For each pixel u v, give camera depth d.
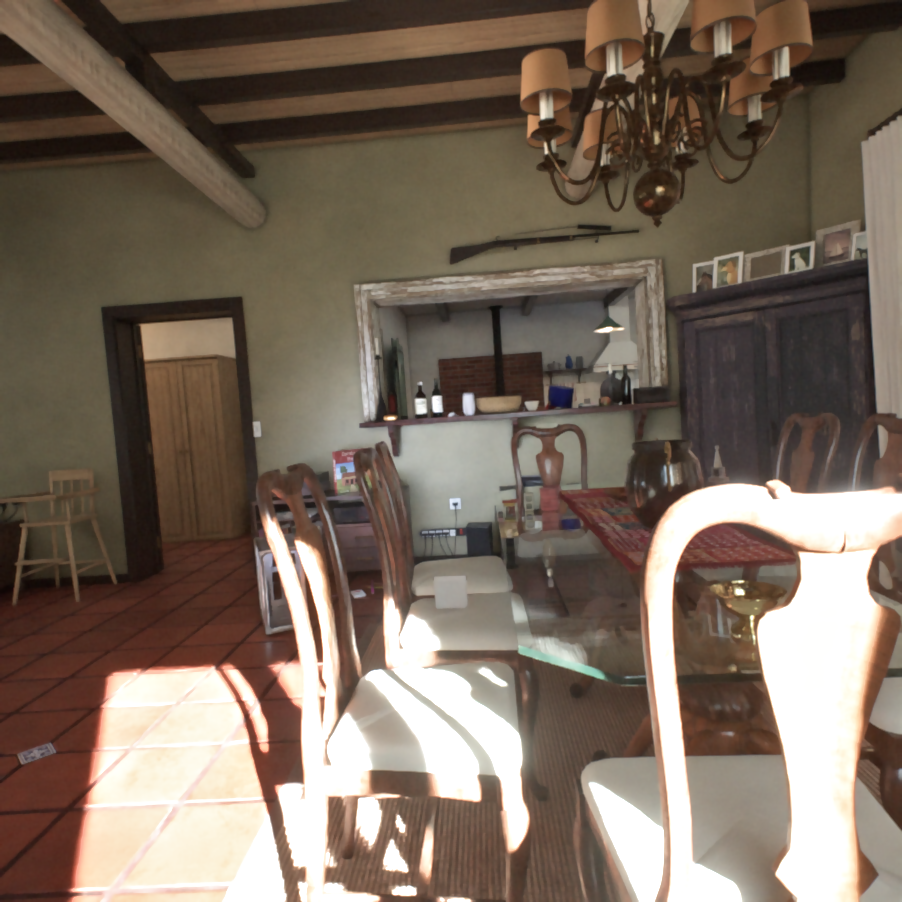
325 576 1.516
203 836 1.861
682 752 0.765
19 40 2.494
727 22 1.757
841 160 4.252
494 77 4.051
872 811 1.005
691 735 1.775
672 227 4.723
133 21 3.295
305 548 1.428
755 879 0.870
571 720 2.368
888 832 0.957
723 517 0.675
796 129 4.632
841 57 4.153
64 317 5.035
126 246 4.971
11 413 5.110
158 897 1.636
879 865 0.883
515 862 1.241
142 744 2.435
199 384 6.694
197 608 4.244
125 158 4.878
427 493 4.956
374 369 4.890
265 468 5.019
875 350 3.687
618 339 9.232
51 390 5.079
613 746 2.173
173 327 7.225
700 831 0.964
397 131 4.706
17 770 2.328
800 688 0.742
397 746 1.298
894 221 3.448
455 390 9.646
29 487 5.141
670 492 1.973
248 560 5.642
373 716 1.402
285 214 4.883
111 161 4.917
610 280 4.769
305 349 4.940
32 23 2.433
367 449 2.165
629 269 4.739
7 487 5.151
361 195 4.840
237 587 4.711
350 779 1.304
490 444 4.903
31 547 5.172
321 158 4.840
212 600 4.402
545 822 1.803
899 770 1.300
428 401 9.710
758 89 2.132
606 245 4.759
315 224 4.874
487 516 4.940
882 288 3.587
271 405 4.984
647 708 2.423
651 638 0.729
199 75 3.814
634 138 1.982
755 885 0.861
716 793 1.052
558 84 1.999
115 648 3.567
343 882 1.628
